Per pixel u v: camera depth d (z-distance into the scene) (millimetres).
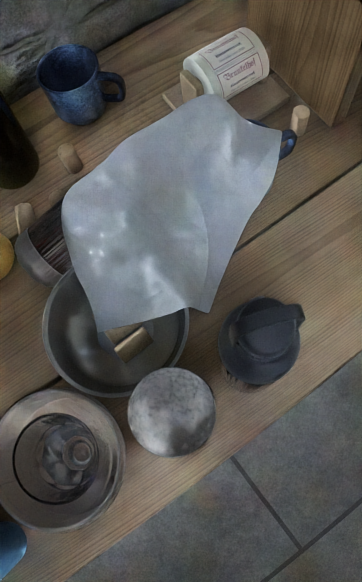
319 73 583
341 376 1340
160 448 447
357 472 1265
